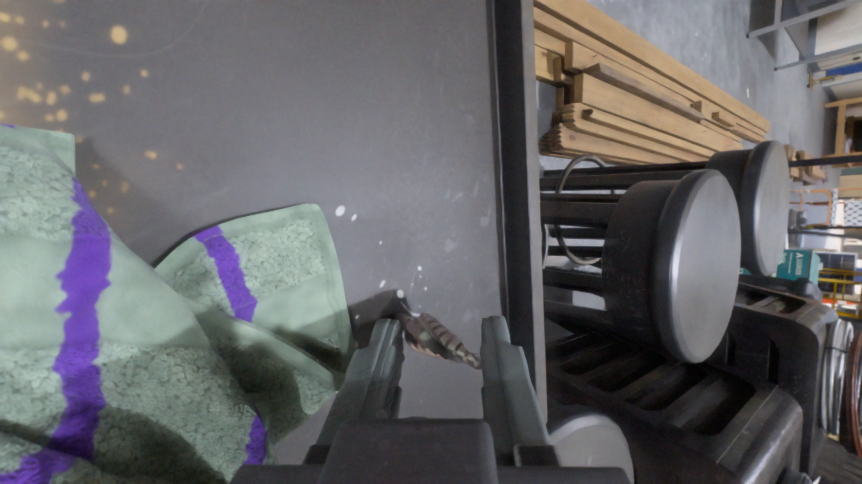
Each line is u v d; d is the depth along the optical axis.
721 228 0.584
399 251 0.194
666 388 0.705
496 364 0.125
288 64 0.155
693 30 2.326
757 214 0.728
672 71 1.990
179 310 0.111
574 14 1.406
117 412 0.100
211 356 0.115
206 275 0.131
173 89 0.131
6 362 0.088
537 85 1.409
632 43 1.699
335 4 0.166
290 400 0.149
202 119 0.137
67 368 0.093
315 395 0.151
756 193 0.725
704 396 0.659
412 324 0.171
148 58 0.127
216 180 0.141
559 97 1.468
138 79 0.125
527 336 0.239
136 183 0.127
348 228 0.176
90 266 0.096
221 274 0.133
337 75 0.168
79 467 0.085
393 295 0.194
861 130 6.473
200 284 0.129
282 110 0.154
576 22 1.419
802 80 4.571
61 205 0.098
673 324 0.496
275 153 0.154
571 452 0.344
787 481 0.543
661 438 0.522
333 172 0.170
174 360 0.105
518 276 0.239
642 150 1.663
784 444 0.568
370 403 0.112
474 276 0.230
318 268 0.162
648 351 0.879
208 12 0.137
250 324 0.138
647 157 1.698
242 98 0.145
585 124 1.299
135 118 0.126
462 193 0.219
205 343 0.115
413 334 0.166
